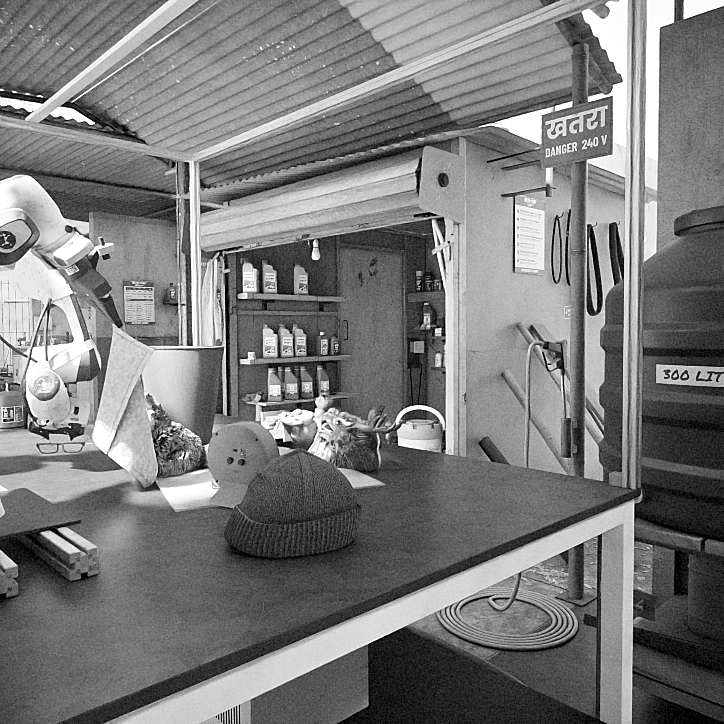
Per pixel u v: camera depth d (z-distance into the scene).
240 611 0.785
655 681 1.683
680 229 1.746
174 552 0.996
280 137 3.930
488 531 1.088
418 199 2.931
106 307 1.317
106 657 0.676
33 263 1.540
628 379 1.364
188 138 4.263
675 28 2.296
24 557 0.979
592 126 2.445
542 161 2.603
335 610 0.786
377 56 2.961
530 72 2.784
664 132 2.336
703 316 1.483
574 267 2.525
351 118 3.496
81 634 0.728
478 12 2.551
